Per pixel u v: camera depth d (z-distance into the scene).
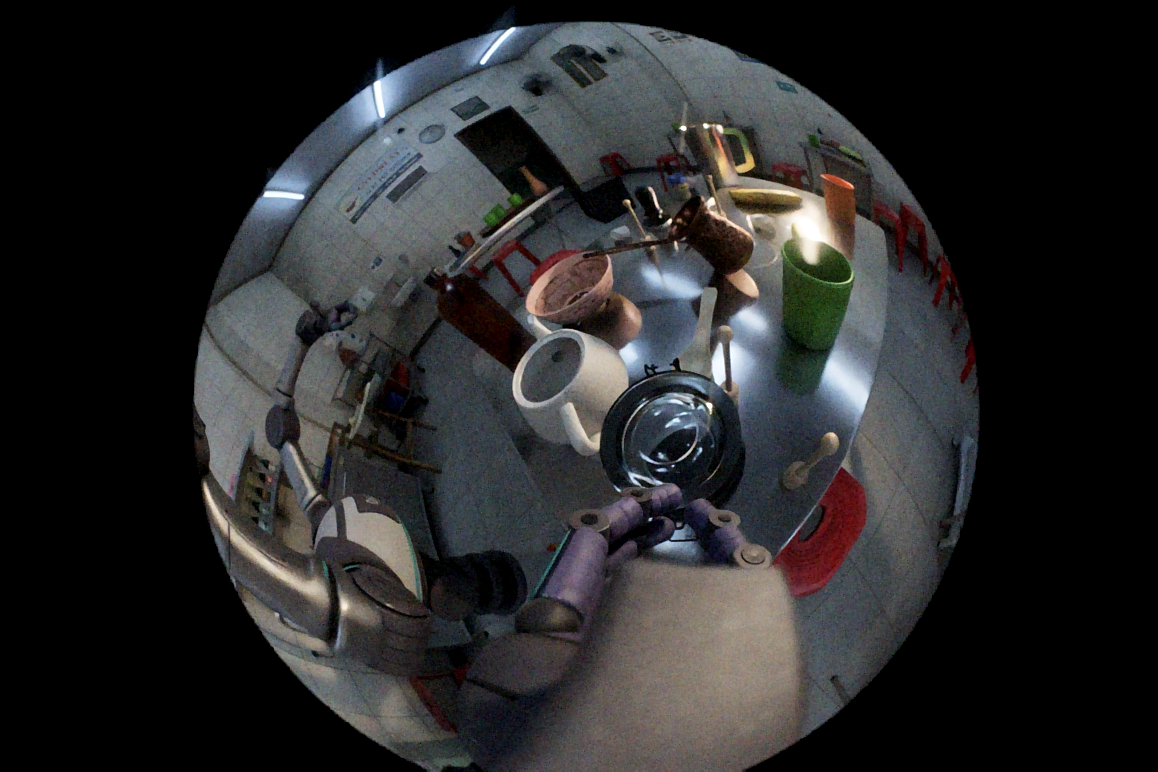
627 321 0.351
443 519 1.498
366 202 1.465
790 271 0.156
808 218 0.251
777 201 0.283
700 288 0.313
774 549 0.159
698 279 0.321
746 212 0.332
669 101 1.016
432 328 3.234
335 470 0.926
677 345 0.295
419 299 2.861
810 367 0.200
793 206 0.278
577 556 0.052
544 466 0.317
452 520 1.448
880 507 0.416
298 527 0.652
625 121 1.736
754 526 0.179
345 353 1.703
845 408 0.163
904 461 0.383
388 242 2.081
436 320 3.201
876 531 0.389
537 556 0.529
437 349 2.798
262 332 0.765
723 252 0.251
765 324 0.245
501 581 0.385
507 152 2.781
